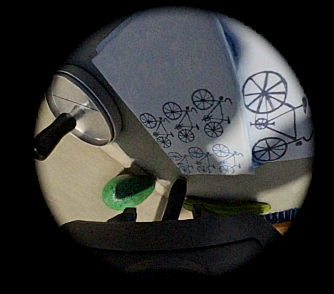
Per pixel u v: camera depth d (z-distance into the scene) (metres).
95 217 0.216
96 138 0.203
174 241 0.088
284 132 0.101
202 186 0.241
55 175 0.182
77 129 0.199
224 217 0.115
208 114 0.108
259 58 0.070
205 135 0.127
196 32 0.065
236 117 0.099
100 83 0.128
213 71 0.080
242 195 0.223
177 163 0.177
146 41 0.076
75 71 0.113
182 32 0.067
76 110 0.150
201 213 0.150
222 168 0.149
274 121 0.099
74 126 0.146
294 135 0.099
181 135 0.134
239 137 0.111
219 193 0.242
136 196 0.220
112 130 0.157
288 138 0.103
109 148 0.243
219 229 0.099
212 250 0.079
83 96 0.138
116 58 0.089
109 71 0.098
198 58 0.077
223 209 0.236
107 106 0.134
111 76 0.101
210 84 0.088
